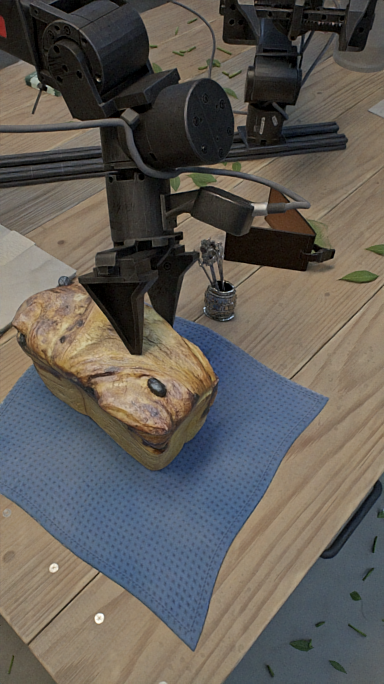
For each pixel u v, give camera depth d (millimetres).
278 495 565
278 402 632
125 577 509
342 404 635
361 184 898
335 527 546
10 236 774
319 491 569
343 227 828
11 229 802
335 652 1279
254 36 579
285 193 473
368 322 713
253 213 461
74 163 872
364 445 603
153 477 571
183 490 564
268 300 731
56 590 503
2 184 855
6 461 577
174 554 524
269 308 723
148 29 1222
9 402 620
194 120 406
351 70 1132
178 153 421
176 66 1121
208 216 452
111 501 554
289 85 809
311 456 593
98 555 520
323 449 599
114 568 514
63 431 601
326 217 841
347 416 625
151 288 560
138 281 431
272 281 753
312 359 674
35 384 636
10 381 640
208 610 496
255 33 564
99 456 584
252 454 590
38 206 836
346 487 573
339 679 1246
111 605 496
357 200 869
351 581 1377
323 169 917
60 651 473
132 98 419
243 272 762
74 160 897
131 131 426
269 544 534
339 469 585
